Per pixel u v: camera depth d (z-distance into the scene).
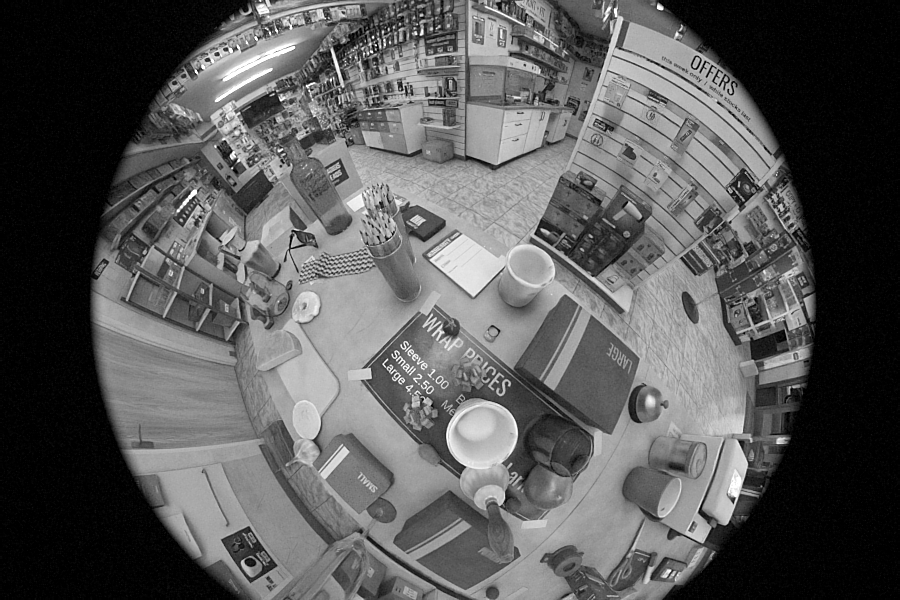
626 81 0.295
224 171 1.953
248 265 0.296
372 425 0.252
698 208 0.440
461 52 0.896
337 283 0.364
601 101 0.495
